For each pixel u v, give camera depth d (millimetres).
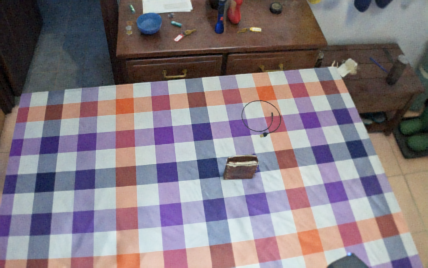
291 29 1526
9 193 1136
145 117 1330
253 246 1028
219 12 1438
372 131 2201
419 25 1981
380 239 1019
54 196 1133
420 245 1722
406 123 2162
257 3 1641
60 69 2572
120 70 2084
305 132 1278
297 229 1055
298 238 1038
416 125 2133
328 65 1936
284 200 1117
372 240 1019
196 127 1300
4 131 2235
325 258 995
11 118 2300
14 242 1033
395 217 1060
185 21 1560
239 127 1297
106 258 1011
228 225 1071
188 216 1092
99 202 1122
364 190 1126
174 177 1177
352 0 1825
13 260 998
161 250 1026
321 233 1044
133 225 1075
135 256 1015
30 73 2552
